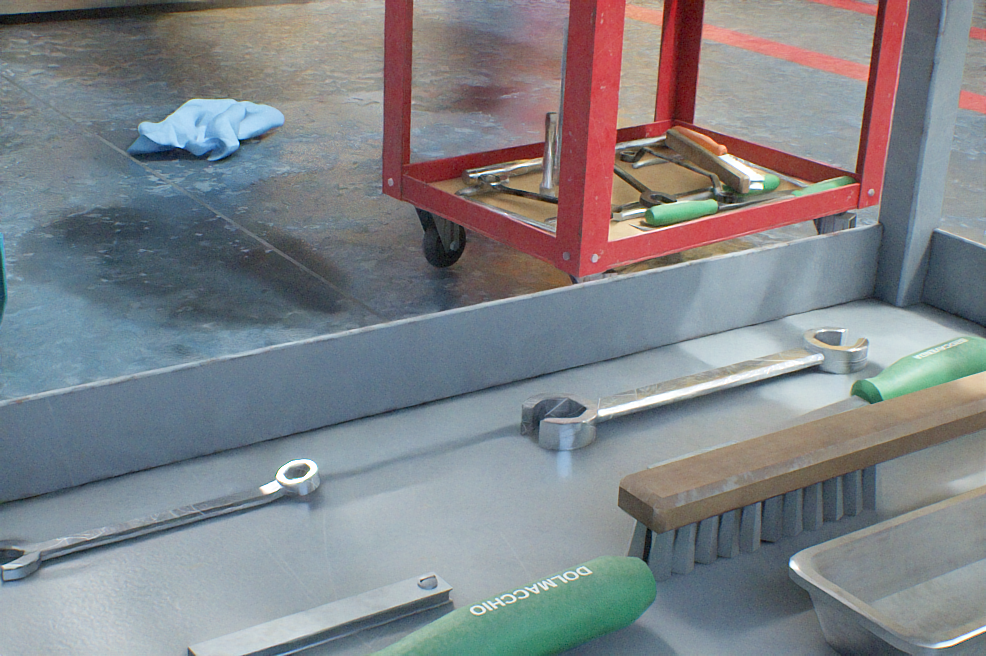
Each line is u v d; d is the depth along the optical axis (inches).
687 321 31.94
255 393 26.53
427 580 22.17
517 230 78.73
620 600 21.02
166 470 25.84
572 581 20.91
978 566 23.48
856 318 33.74
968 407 25.89
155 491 25.13
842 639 21.15
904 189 33.71
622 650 21.27
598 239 75.39
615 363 30.87
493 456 26.76
